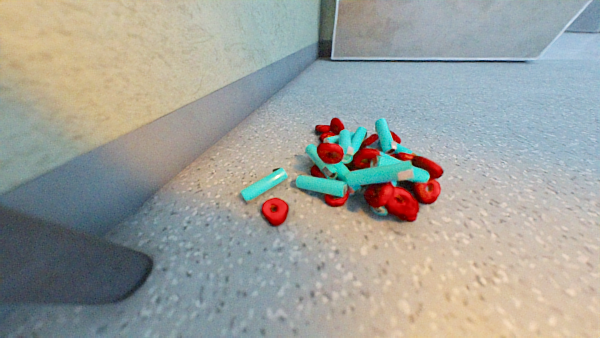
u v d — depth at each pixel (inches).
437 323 4.44
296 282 5.23
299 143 11.14
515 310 4.58
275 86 18.64
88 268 3.95
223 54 10.74
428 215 6.84
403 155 8.29
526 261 5.47
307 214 7.05
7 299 3.10
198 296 5.04
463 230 6.32
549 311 4.54
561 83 18.54
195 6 8.41
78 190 5.70
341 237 6.26
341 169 7.81
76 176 5.60
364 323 4.48
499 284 5.03
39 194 4.96
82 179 5.74
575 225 6.33
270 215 6.53
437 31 25.78
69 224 5.66
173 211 7.38
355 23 27.20
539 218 6.58
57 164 5.22
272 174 7.97
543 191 7.56
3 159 4.36
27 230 3.14
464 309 4.63
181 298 5.02
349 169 8.41
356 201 7.47
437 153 9.87
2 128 4.27
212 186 8.44
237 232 6.54
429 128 12.08
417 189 7.14
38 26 4.47
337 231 6.44
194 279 5.38
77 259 3.76
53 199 5.23
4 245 2.86
